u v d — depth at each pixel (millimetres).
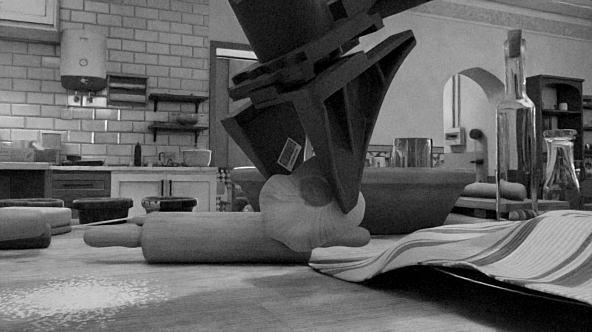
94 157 3837
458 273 266
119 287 317
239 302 282
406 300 289
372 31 319
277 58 296
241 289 313
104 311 263
